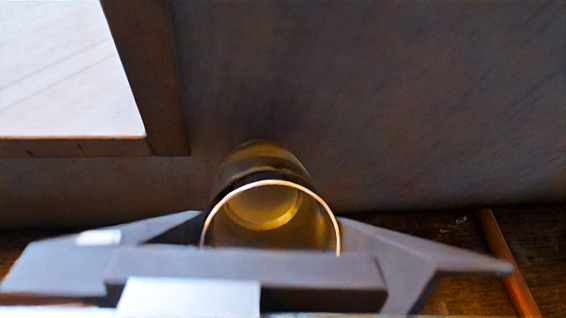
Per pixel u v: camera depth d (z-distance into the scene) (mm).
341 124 270
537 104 276
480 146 329
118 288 56
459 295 409
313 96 236
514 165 379
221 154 289
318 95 235
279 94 230
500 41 210
